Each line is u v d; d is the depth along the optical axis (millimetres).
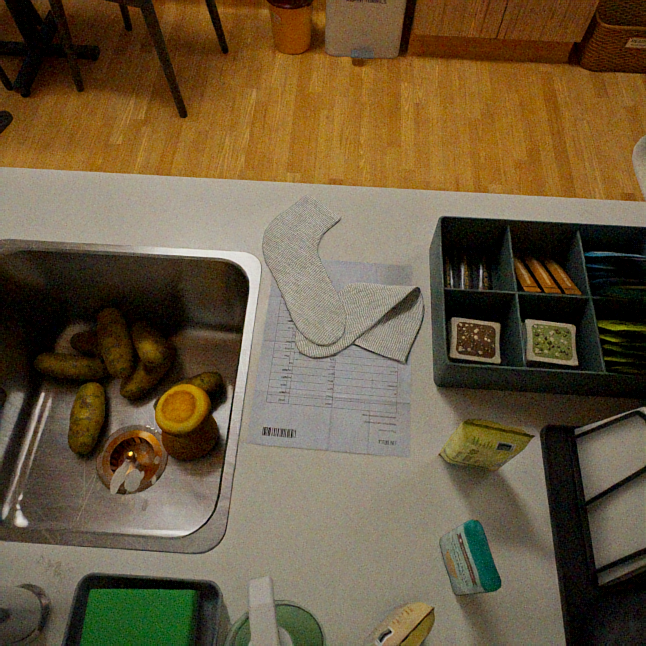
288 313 635
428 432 571
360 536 523
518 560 515
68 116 2020
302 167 1915
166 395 722
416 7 2014
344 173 1905
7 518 701
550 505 530
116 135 1977
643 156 1362
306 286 648
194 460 744
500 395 591
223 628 486
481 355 584
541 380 559
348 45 2146
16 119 2010
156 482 731
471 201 717
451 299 607
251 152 1946
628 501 457
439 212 707
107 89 2089
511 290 601
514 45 2165
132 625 452
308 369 602
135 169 1903
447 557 495
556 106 2073
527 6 1967
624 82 2140
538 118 2042
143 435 759
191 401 708
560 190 1879
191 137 1977
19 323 731
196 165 1914
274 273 656
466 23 2037
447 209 710
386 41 2121
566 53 2180
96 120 2012
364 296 633
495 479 549
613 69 2154
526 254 673
